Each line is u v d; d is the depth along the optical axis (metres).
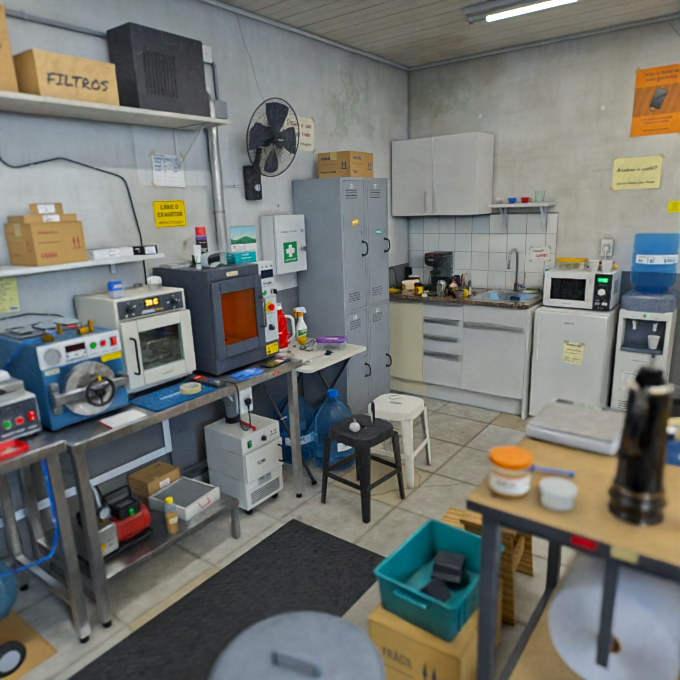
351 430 2.869
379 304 3.883
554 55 3.865
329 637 1.350
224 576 2.444
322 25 3.369
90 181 2.498
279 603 2.265
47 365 1.983
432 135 4.543
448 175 4.223
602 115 3.771
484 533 1.362
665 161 3.613
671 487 1.357
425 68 4.450
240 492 2.876
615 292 3.759
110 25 2.483
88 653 2.049
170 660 2.000
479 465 3.380
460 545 2.027
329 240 3.493
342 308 3.555
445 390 4.476
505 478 1.312
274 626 1.398
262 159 3.136
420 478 3.248
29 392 2.079
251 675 1.248
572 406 1.763
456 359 4.277
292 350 3.421
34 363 1.993
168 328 2.630
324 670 1.250
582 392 3.756
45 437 1.926
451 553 2.003
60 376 2.027
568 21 3.469
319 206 3.479
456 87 4.333
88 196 2.500
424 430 3.364
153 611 2.251
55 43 2.304
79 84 2.152
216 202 3.027
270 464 2.947
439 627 1.699
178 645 2.066
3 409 1.845
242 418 3.034
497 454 1.345
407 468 3.128
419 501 3.001
